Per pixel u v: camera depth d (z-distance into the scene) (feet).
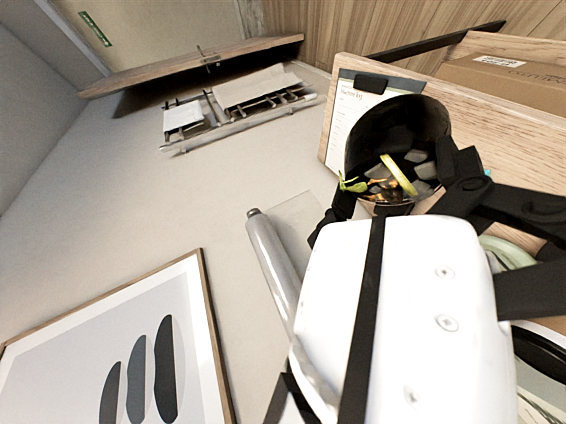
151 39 6.334
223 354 1.075
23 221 2.008
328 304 0.260
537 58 1.092
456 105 0.644
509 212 0.169
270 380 0.980
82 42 3.867
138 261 1.528
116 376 1.019
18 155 2.568
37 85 3.379
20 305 1.383
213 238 1.597
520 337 0.551
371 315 0.180
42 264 1.608
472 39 1.318
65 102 3.888
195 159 2.381
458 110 0.646
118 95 4.713
